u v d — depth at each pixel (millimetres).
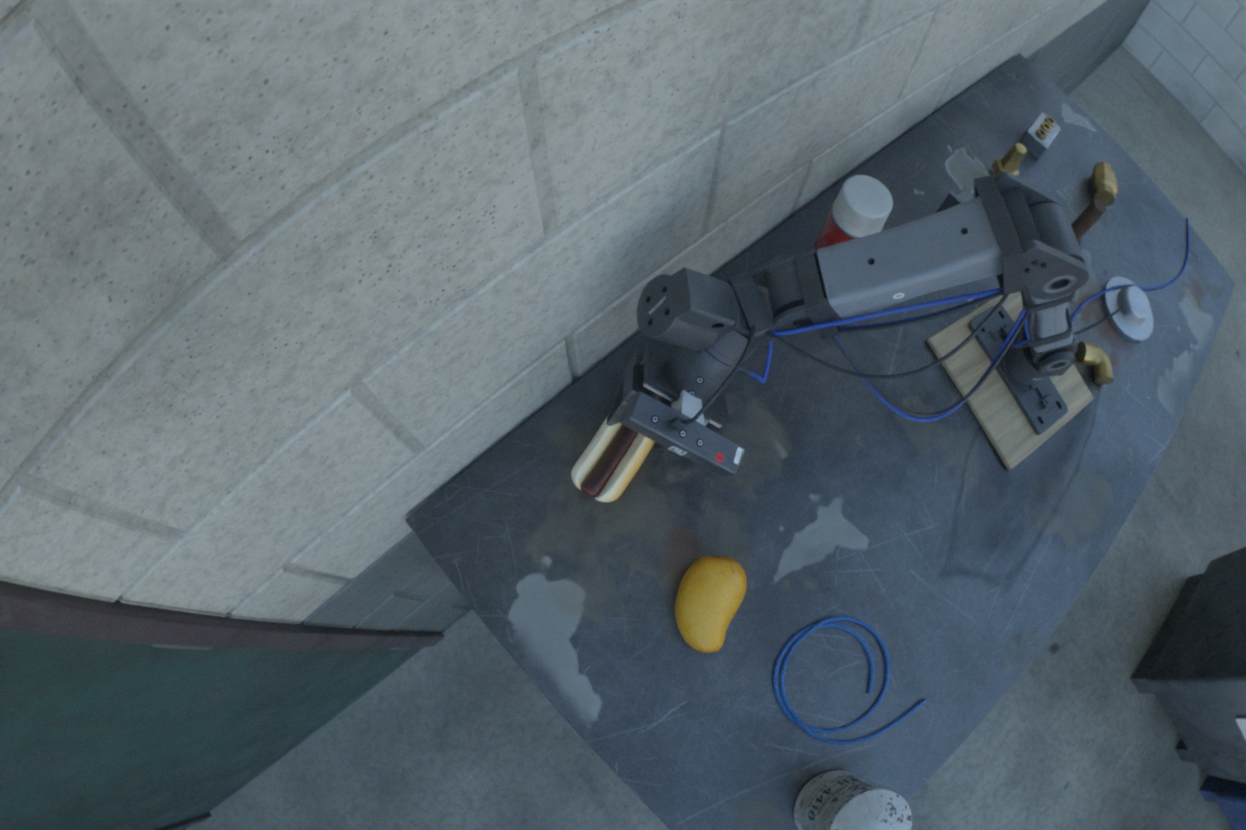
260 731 1106
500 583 774
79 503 342
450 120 359
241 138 261
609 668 745
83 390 286
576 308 694
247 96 245
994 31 889
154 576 470
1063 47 1400
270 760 1392
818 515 800
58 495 320
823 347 868
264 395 428
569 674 742
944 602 764
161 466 389
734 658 748
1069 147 1008
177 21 187
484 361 640
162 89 207
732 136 619
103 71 178
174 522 445
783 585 774
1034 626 750
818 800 629
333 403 508
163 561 467
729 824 684
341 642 984
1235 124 2060
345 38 260
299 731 1354
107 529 379
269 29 225
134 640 486
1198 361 875
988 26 849
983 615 757
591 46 384
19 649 360
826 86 662
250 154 273
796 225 927
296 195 318
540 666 745
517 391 758
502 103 378
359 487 654
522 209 487
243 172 278
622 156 522
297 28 236
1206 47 1934
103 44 167
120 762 683
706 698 734
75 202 209
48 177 188
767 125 649
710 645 711
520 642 753
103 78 181
